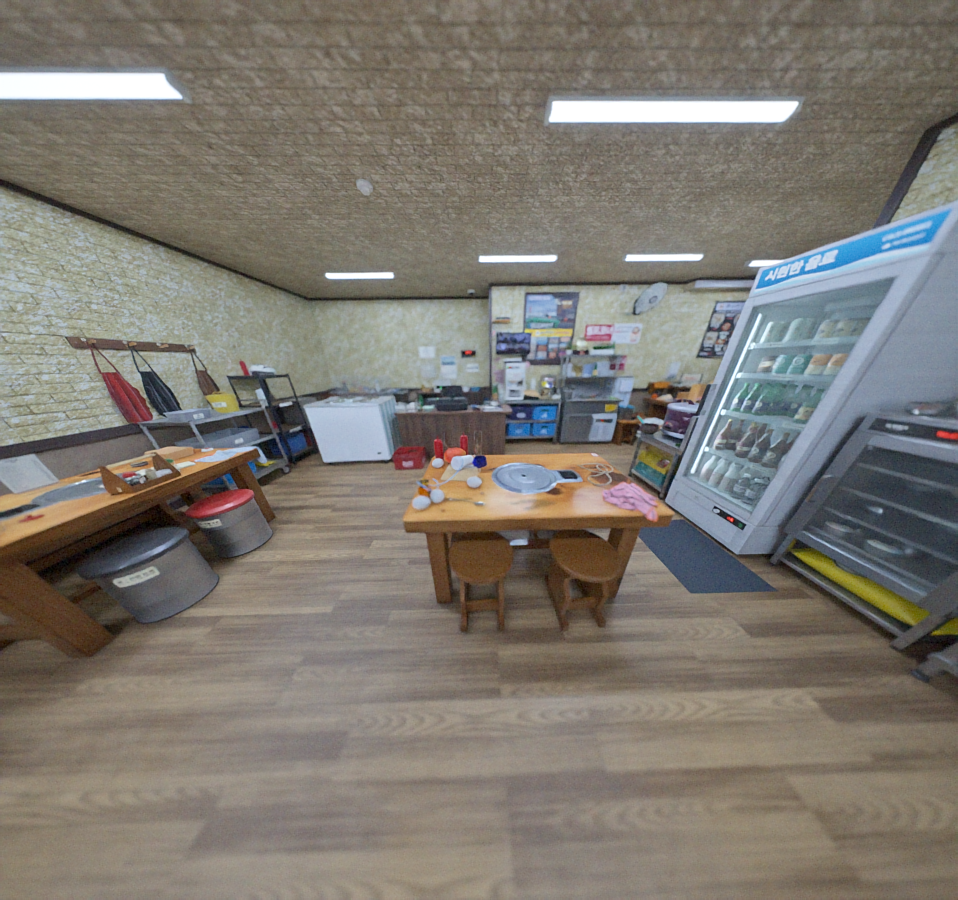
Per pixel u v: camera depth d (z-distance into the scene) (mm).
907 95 1020
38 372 1511
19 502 1111
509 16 772
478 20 780
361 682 968
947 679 952
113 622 1211
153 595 1167
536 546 1475
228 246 2211
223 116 1066
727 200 1674
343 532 1842
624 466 2935
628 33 815
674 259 2534
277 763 774
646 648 1070
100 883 597
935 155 1163
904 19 791
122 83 910
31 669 1026
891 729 826
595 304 3473
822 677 964
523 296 3410
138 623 1205
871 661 1012
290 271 2812
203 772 758
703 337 3692
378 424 2872
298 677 987
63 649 1028
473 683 961
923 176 1192
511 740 814
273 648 1090
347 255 2425
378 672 999
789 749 787
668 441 2162
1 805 706
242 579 1446
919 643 1074
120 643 1118
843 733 819
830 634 1114
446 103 1026
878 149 1282
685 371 3922
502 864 613
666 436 2307
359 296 3868
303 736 829
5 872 611
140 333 1974
